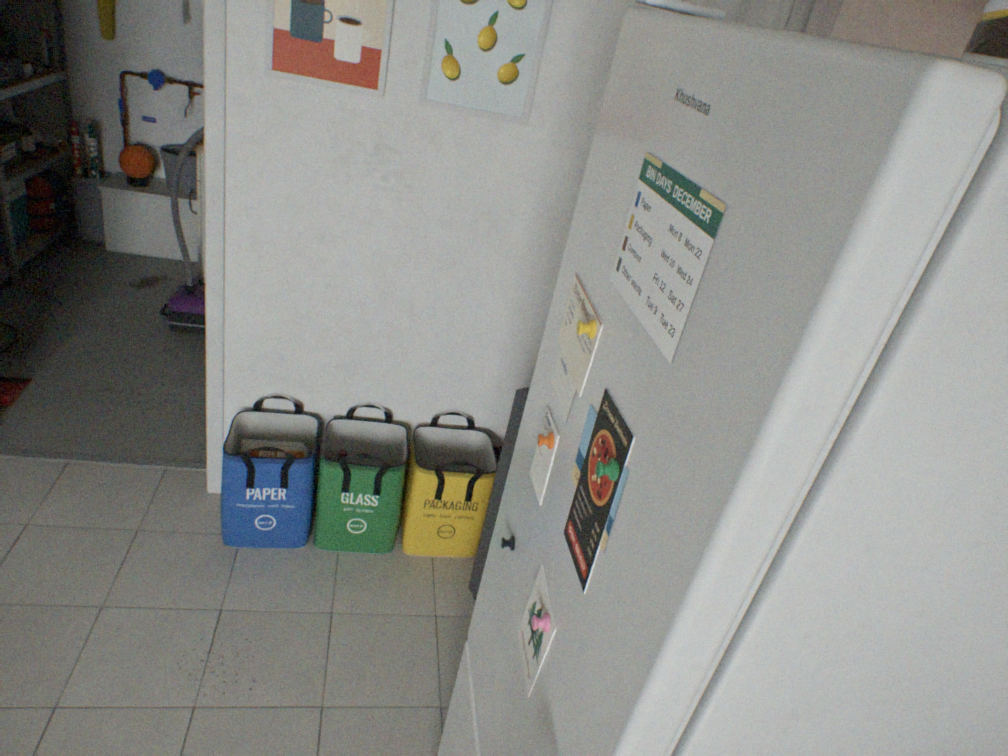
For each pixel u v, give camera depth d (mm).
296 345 2349
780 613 576
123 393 3008
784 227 483
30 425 2711
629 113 810
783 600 568
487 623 1244
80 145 4176
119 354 3261
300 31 1865
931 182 396
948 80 368
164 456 2713
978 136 386
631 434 699
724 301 552
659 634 599
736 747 672
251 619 2150
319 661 2072
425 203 2165
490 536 2244
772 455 486
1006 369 475
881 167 397
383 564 2458
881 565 563
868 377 479
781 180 492
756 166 527
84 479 2520
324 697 1976
